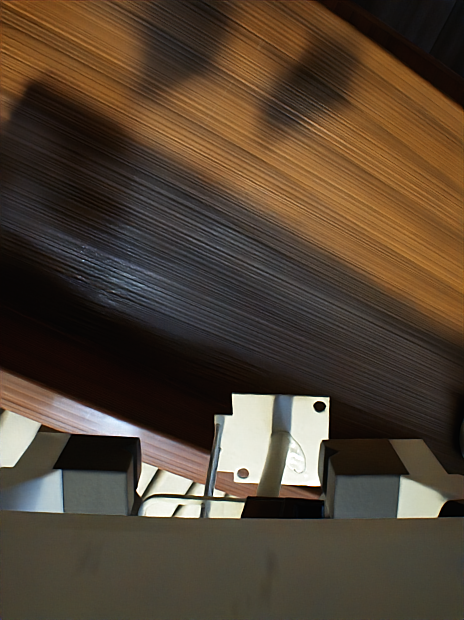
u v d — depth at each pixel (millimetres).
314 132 179
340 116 180
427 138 192
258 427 132
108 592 51
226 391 193
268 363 195
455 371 223
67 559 55
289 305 192
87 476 98
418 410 222
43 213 160
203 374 188
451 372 222
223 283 182
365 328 204
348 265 195
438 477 97
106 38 153
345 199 188
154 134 164
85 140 158
